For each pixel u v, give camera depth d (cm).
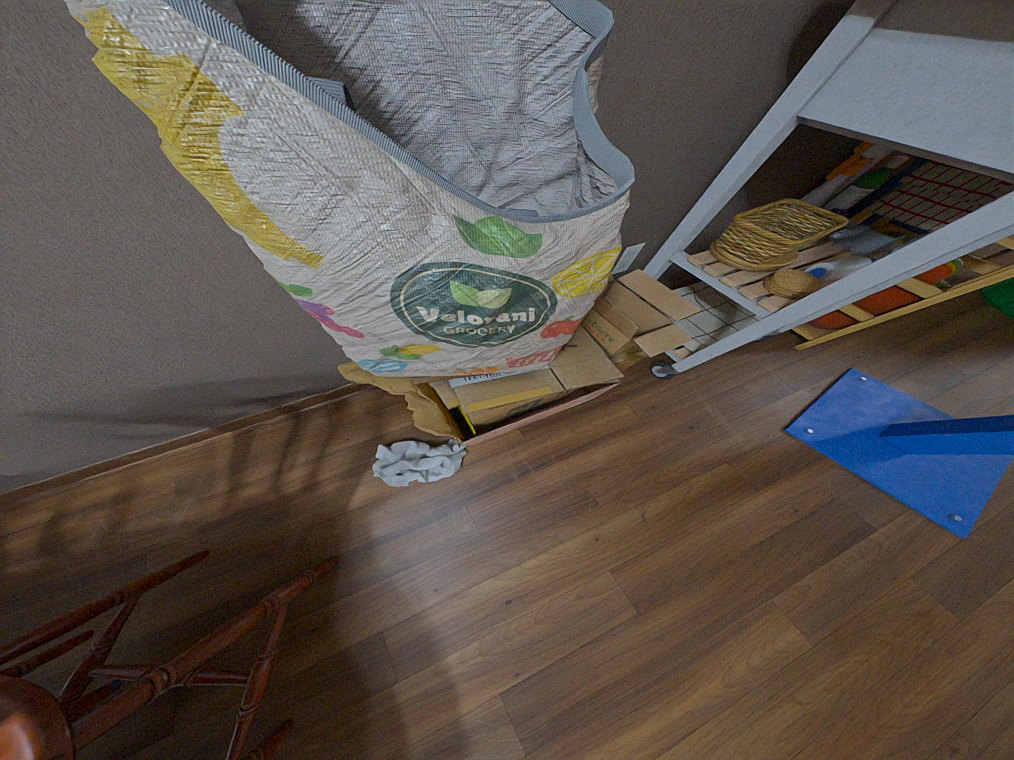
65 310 34.2
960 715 52.0
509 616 60.2
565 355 59.5
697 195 60.5
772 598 61.5
